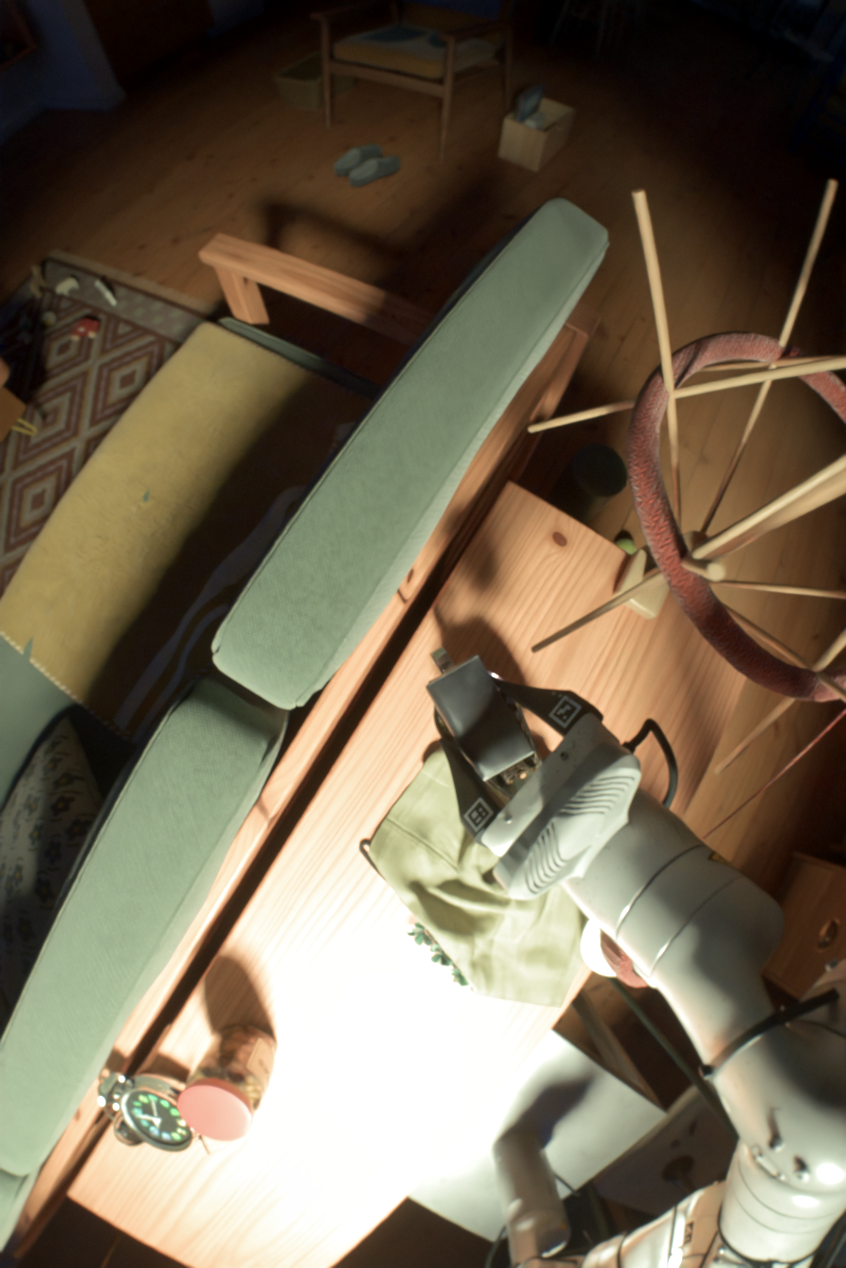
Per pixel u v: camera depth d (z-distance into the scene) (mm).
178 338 1501
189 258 1575
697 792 1304
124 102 1826
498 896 477
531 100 1467
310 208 1625
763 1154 103
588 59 1973
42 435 1436
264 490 958
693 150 1813
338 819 518
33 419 1446
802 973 964
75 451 1426
